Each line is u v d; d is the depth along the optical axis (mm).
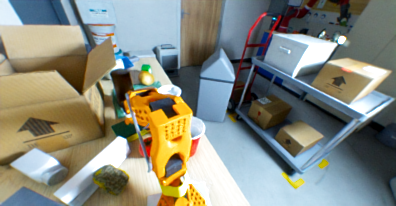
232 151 1492
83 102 347
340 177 1385
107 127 467
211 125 1764
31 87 256
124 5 1987
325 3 2231
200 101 1637
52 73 244
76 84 568
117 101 573
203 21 2710
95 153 392
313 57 1124
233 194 346
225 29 2944
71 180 280
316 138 1331
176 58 2473
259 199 1152
